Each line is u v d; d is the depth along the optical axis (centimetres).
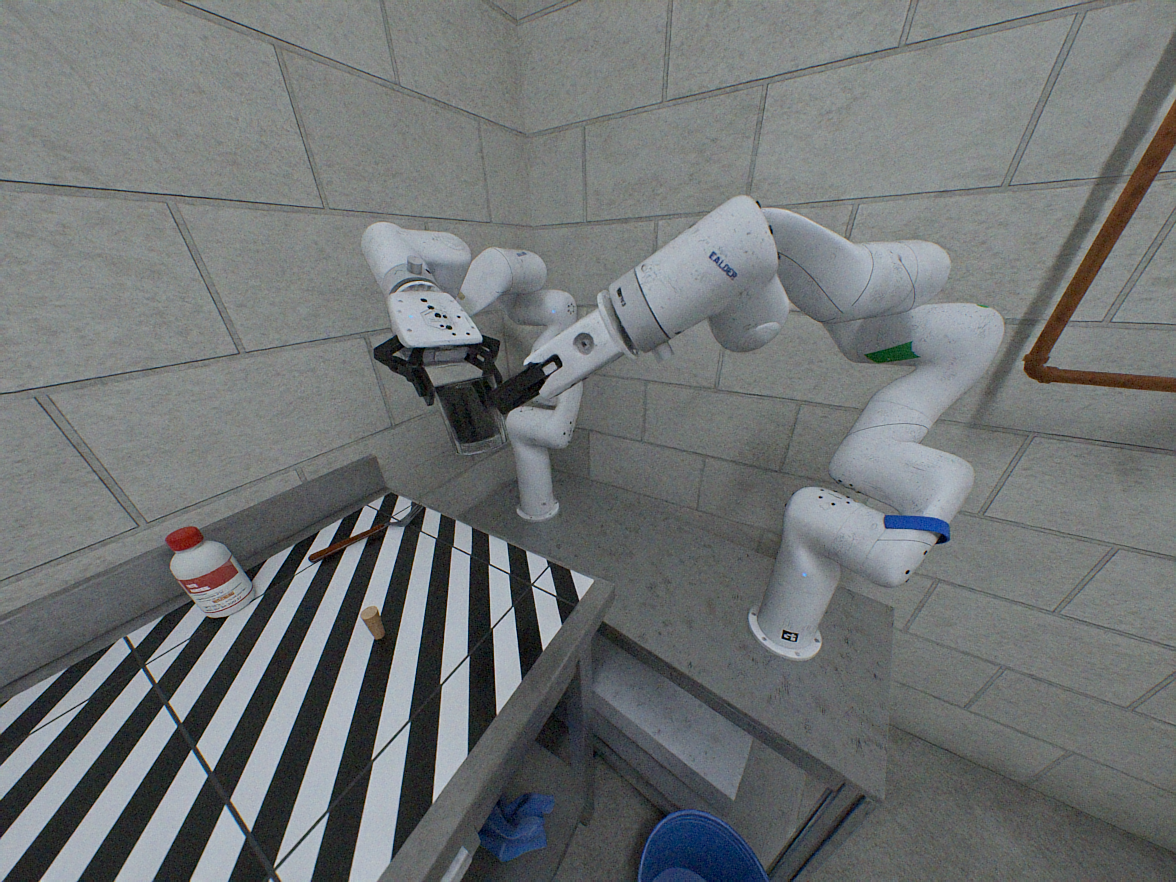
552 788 89.6
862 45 61.4
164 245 48.2
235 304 55.4
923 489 46.8
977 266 65.5
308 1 54.4
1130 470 66.8
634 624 72.0
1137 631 76.1
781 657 65.3
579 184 93.9
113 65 41.9
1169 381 53.8
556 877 90.1
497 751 37.1
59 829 32.7
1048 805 99.2
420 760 36.5
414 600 54.0
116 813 33.6
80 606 48.0
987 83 56.8
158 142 45.8
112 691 43.4
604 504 107.6
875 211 69.0
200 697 42.5
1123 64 50.7
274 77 53.2
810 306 43.9
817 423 89.8
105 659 47.0
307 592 55.9
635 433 118.2
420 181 74.8
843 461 54.5
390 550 63.6
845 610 73.5
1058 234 59.6
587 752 77.3
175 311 50.3
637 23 74.6
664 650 67.1
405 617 51.4
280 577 58.7
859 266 38.6
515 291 74.8
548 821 84.3
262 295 57.8
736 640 68.4
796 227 39.2
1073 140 55.2
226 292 54.2
